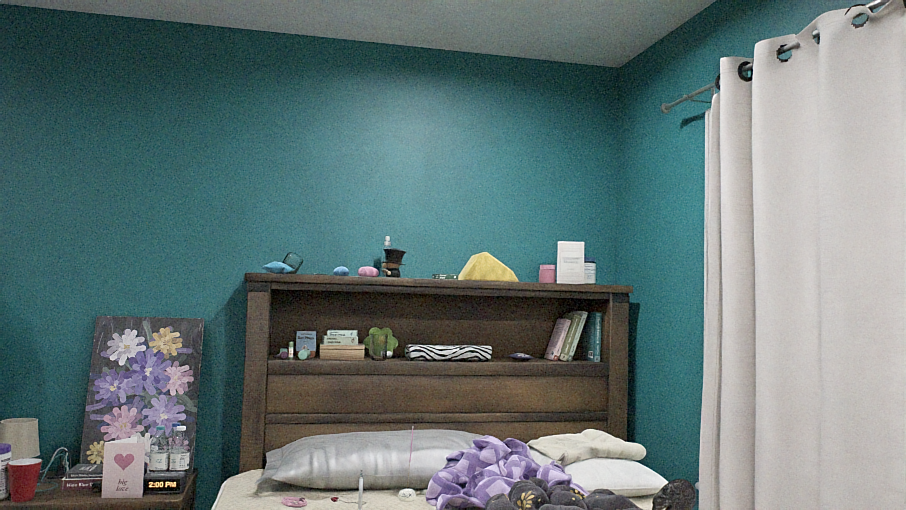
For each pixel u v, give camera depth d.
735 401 2.084
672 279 2.725
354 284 2.704
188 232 2.829
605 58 3.145
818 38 1.883
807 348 1.913
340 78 2.990
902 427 1.613
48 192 2.729
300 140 2.941
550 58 3.166
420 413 2.736
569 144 3.192
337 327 2.902
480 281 2.790
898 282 1.651
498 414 2.797
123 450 2.345
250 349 2.607
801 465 1.898
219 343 2.831
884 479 1.639
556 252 3.151
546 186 3.158
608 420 2.890
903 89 1.653
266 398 2.623
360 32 2.920
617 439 2.542
